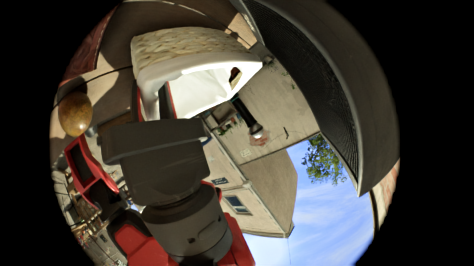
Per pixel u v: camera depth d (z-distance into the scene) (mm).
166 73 77
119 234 161
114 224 180
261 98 2072
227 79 253
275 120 2127
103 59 51
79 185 101
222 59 112
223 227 87
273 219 3560
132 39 65
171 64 79
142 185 62
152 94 84
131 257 127
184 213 70
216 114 2884
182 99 216
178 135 92
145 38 75
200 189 105
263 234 4623
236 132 2813
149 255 182
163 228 57
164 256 213
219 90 280
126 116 949
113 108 162
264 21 88
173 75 83
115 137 51
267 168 4331
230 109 2592
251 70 203
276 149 2409
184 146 97
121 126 55
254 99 2163
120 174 2315
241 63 136
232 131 2866
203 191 112
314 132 1731
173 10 61
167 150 84
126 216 233
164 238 56
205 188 120
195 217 68
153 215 70
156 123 78
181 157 93
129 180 55
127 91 165
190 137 102
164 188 73
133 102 74
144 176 65
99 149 872
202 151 112
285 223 3866
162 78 77
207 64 100
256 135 363
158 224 57
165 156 82
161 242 58
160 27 84
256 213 4099
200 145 112
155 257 190
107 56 54
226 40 151
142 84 70
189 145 102
